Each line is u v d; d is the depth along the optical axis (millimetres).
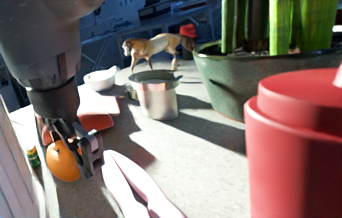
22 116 492
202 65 234
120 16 2341
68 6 98
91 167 165
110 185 187
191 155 201
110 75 456
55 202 204
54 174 225
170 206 150
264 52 193
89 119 300
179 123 256
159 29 2465
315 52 151
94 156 161
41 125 371
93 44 2363
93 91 487
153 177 192
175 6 2033
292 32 174
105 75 463
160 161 208
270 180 76
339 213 60
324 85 63
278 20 166
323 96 59
